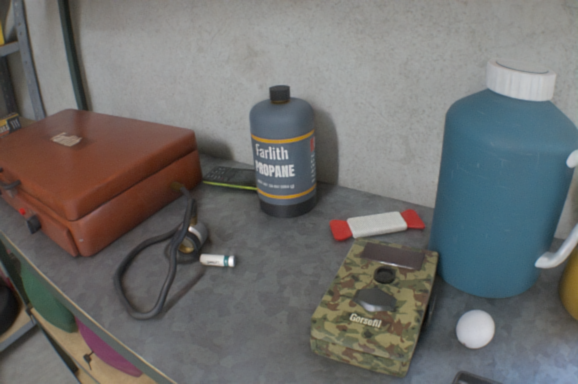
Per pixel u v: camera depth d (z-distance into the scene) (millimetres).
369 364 362
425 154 604
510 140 349
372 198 663
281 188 595
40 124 834
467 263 434
